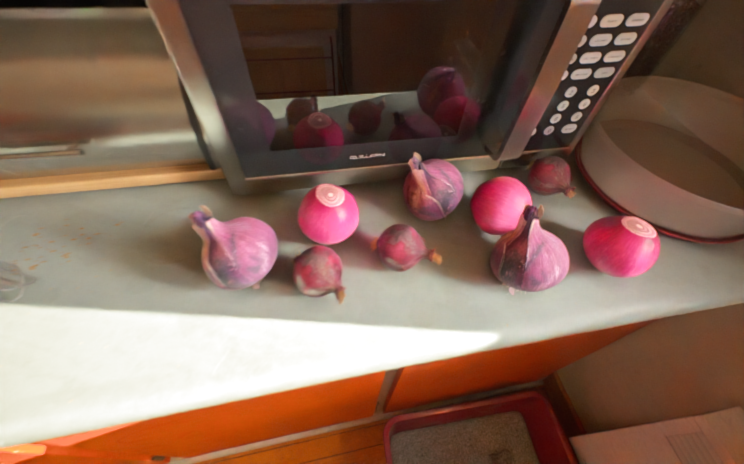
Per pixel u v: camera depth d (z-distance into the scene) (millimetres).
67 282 373
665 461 645
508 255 361
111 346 336
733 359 590
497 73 376
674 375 696
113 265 389
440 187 403
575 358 828
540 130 461
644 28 369
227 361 333
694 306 409
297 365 334
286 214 447
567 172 456
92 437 506
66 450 569
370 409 853
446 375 683
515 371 815
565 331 383
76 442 510
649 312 397
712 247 455
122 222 423
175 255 401
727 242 443
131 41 382
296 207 455
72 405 304
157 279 381
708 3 565
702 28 577
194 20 280
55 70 370
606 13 346
